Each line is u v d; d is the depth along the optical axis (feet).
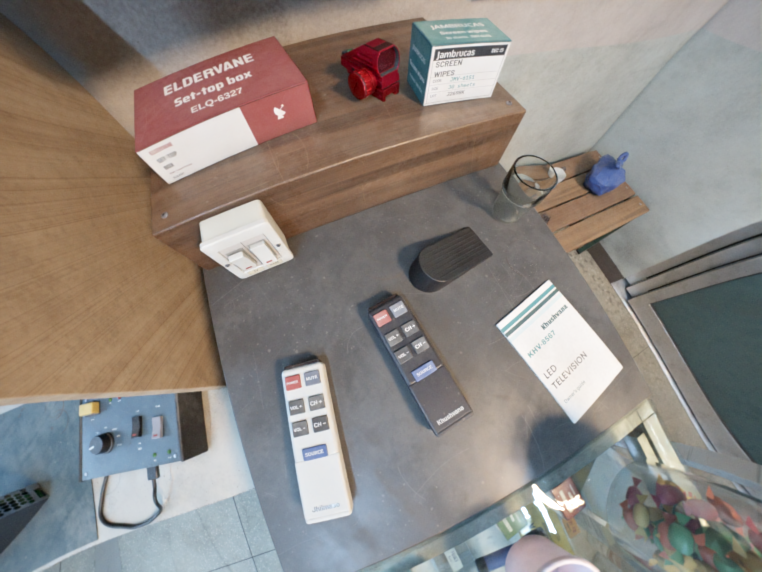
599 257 4.251
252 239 0.849
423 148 0.954
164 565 2.867
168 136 0.710
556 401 0.893
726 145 2.142
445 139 0.953
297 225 1.072
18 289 0.499
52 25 0.749
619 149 3.218
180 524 3.060
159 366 0.886
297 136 0.908
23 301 0.502
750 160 2.041
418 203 1.190
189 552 2.939
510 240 1.122
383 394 0.914
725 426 3.015
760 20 1.802
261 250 0.894
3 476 1.102
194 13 0.890
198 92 0.778
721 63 1.988
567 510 1.187
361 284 1.057
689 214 2.682
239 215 0.819
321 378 0.870
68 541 1.009
